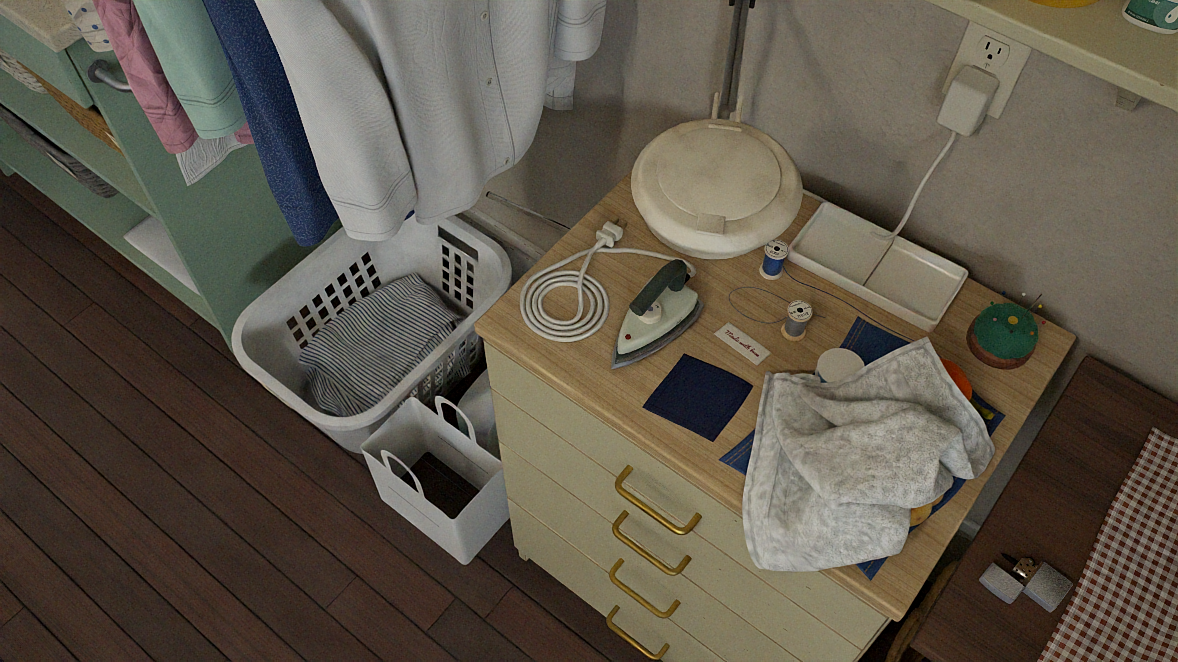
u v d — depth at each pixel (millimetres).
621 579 1510
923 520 1015
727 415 1124
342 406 1953
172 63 1072
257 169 1851
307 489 1928
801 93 1247
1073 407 1156
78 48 1427
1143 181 1029
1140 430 1139
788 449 1043
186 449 1976
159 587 1821
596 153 1618
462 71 1085
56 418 2016
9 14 1402
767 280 1231
